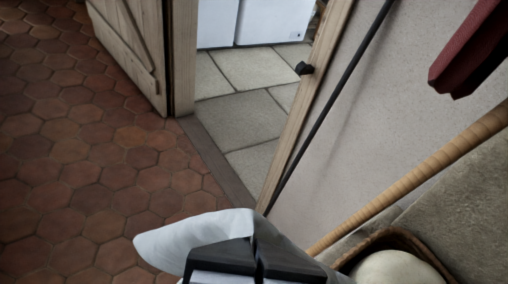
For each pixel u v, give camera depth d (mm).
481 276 513
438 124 591
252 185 1700
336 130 811
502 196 440
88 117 1600
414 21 554
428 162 421
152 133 1678
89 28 2019
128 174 1482
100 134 1563
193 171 1622
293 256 142
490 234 475
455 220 514
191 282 100
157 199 1457
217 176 1649
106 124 1616
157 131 1698
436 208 534
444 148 398
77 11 2085
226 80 2178
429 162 420
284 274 116
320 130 859
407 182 458
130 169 1502
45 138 1448
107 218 1324
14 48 1711
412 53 579
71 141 1484
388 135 690
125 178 1464
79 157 1449
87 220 1291
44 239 1198
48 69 1699
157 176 1530
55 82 1665
